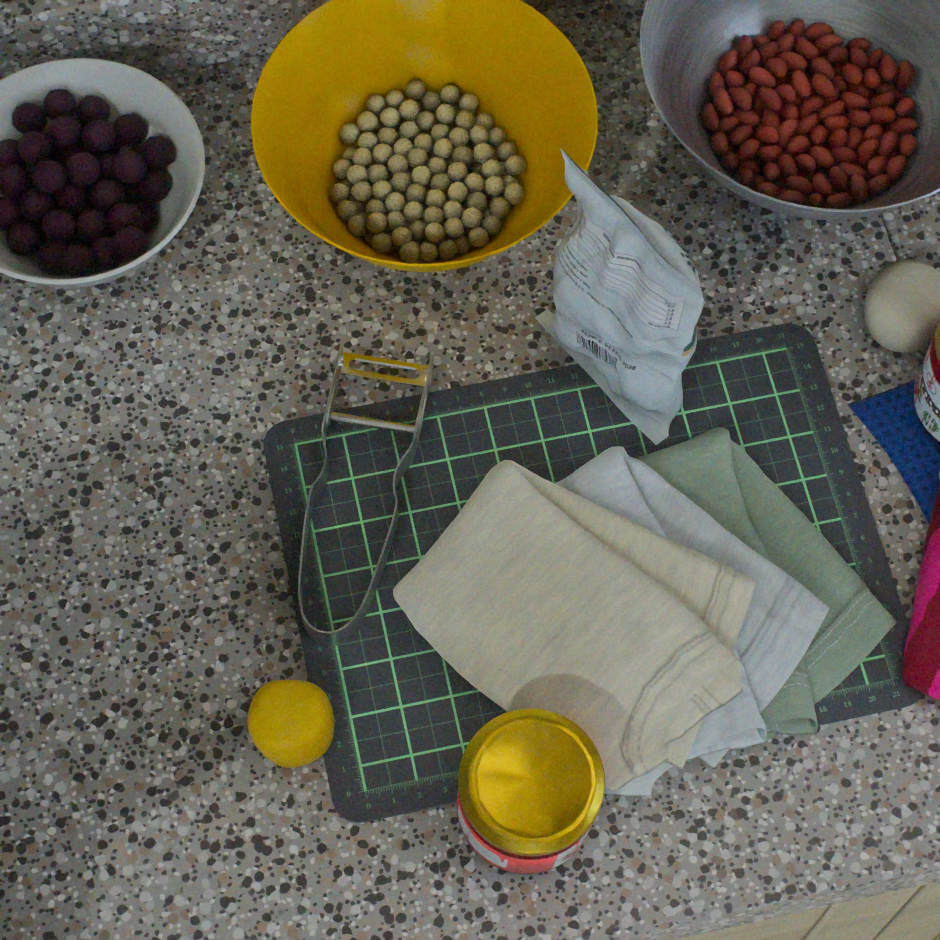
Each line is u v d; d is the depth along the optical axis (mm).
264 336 1080
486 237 1073
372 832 967
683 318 951
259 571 1023
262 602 1016
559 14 1169
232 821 969
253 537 1031
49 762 981
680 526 1007
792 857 962
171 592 1018
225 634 1009
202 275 1096
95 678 999
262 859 961
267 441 1051
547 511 987
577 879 957
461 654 977
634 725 951
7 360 1074
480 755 901
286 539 1028
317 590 1016
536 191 1078
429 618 982
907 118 1102
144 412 1061
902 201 1044
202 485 1043
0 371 1071
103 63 1076
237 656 1004
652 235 932
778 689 982
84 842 964
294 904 952
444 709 990
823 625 1001
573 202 1115
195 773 979
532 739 904
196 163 1052
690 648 959
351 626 994
